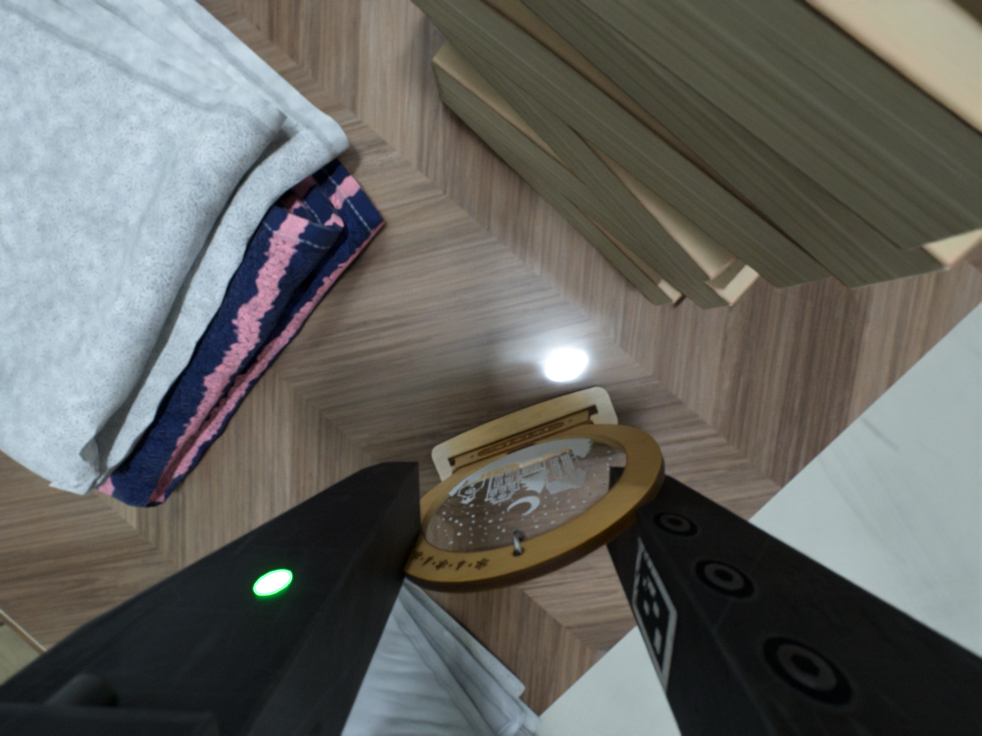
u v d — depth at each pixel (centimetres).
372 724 18.6
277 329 16.7
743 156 7.2
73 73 12.5
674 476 17.1
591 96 8.7
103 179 12.8
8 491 20.2
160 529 19.6
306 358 18.1
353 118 16.8
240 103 11.9
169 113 12.5
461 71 12.6
